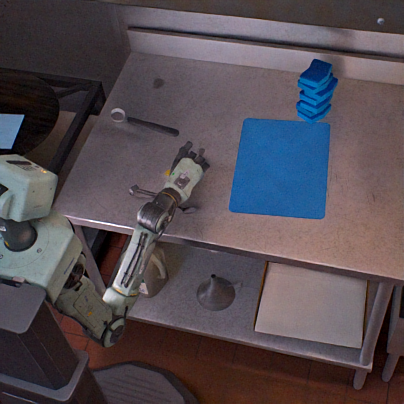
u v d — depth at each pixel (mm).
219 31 2321
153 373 2364
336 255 1864
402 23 750
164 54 2445
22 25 2564
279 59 2314
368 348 2226
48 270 1285
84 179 2111
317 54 2251
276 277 2541
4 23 2582
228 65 2391
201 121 2229
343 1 748
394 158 2064
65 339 1376
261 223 1952
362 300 2445
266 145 2133
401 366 2574
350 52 2239
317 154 2093
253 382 2581
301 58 2284
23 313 1223
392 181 2010
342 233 1908
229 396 2555
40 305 1233
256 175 2060
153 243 1823
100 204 2044
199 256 2677
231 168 2091
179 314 2524
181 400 2295
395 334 2180
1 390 1526
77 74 2703
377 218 1931
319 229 1923
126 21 2402
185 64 2412
